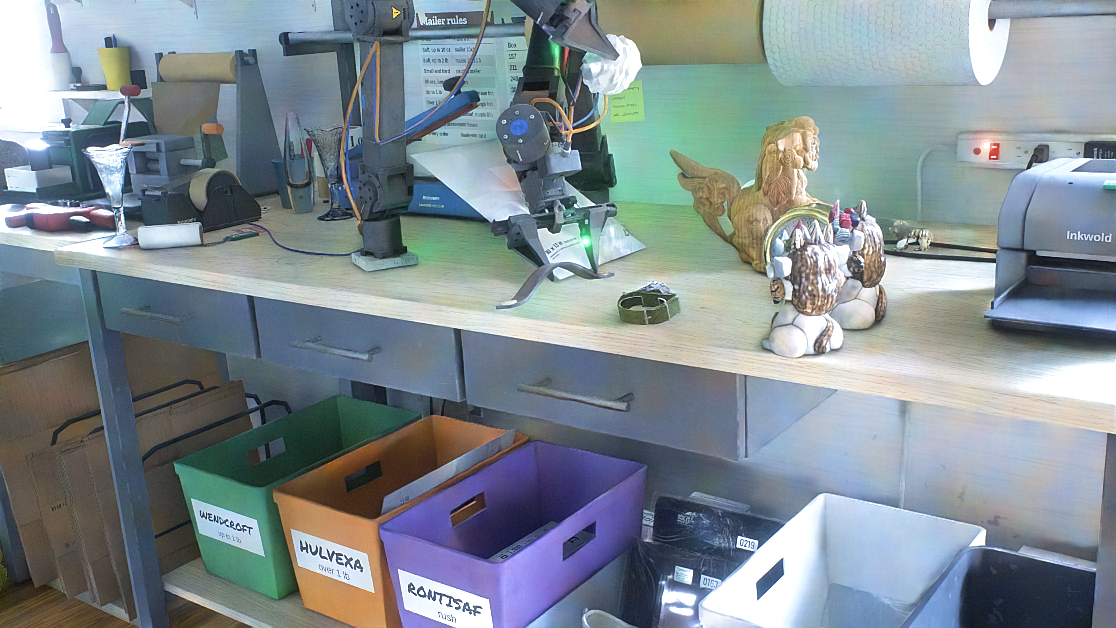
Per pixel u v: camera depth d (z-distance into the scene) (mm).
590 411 1451
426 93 2472
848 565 1854
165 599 2293
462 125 2435
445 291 1588
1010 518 1935
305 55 2668
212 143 2418
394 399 2790
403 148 1714
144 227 1987
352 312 1674
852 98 1912
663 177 2171
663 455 2341
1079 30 1682
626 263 1693
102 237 2153
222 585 2252
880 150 1906
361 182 1732
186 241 1997
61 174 2545
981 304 1375
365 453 2253
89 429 2706
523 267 1706
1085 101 1702
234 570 2234
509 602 1792
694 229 1910
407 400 2763
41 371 2614
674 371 1357
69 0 3170
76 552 2559
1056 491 1877
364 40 1653
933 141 1850
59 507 2533
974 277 1501
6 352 3913
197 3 2850
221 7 2800
